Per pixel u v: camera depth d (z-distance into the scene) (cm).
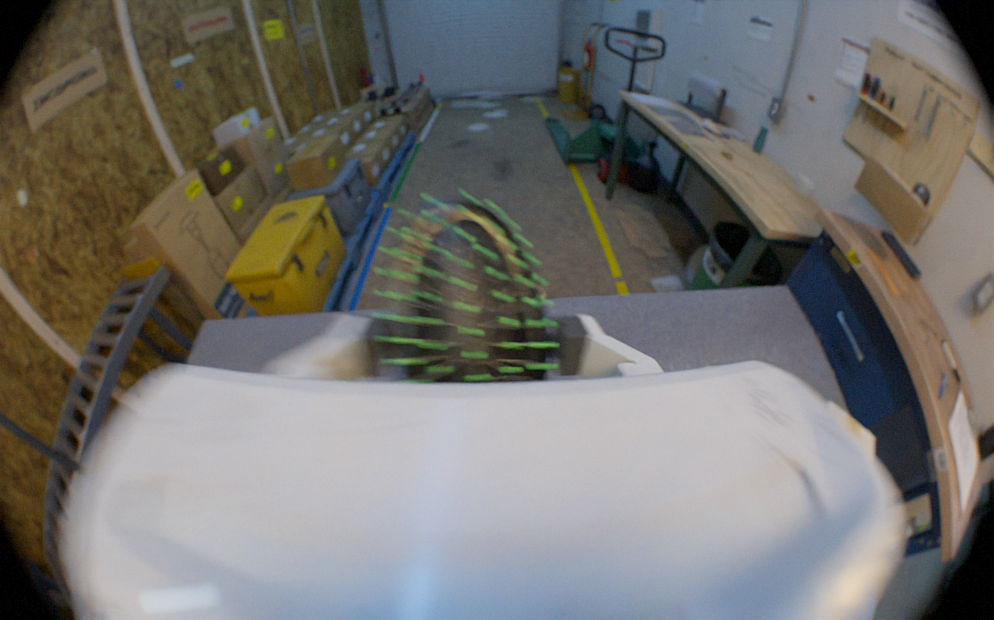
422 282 11.8
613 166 184.8
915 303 24.5
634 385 6.7
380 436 5.2
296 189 147.2
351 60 298.4
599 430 5.5
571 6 290.4
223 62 112.3
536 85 394.8
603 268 163.4
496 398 6.3
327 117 227.3
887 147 31.9
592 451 5.1
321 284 133.9
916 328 20.8
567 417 5.8
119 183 65.8
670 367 42.9
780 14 51.6
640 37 176.0
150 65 56.1
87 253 52.5
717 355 43.3
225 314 120.6
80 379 40.5
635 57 137.7
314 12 189.4
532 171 234.4
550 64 365.7
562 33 321.7
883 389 27.4
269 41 148.7
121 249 74.8
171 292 100.5
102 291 63.8
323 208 134.9
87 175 43.4
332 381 6.5
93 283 57.8
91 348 53.4
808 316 55.3
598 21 255.0
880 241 38.6
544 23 313.1
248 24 116.6
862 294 35.9
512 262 12.2
